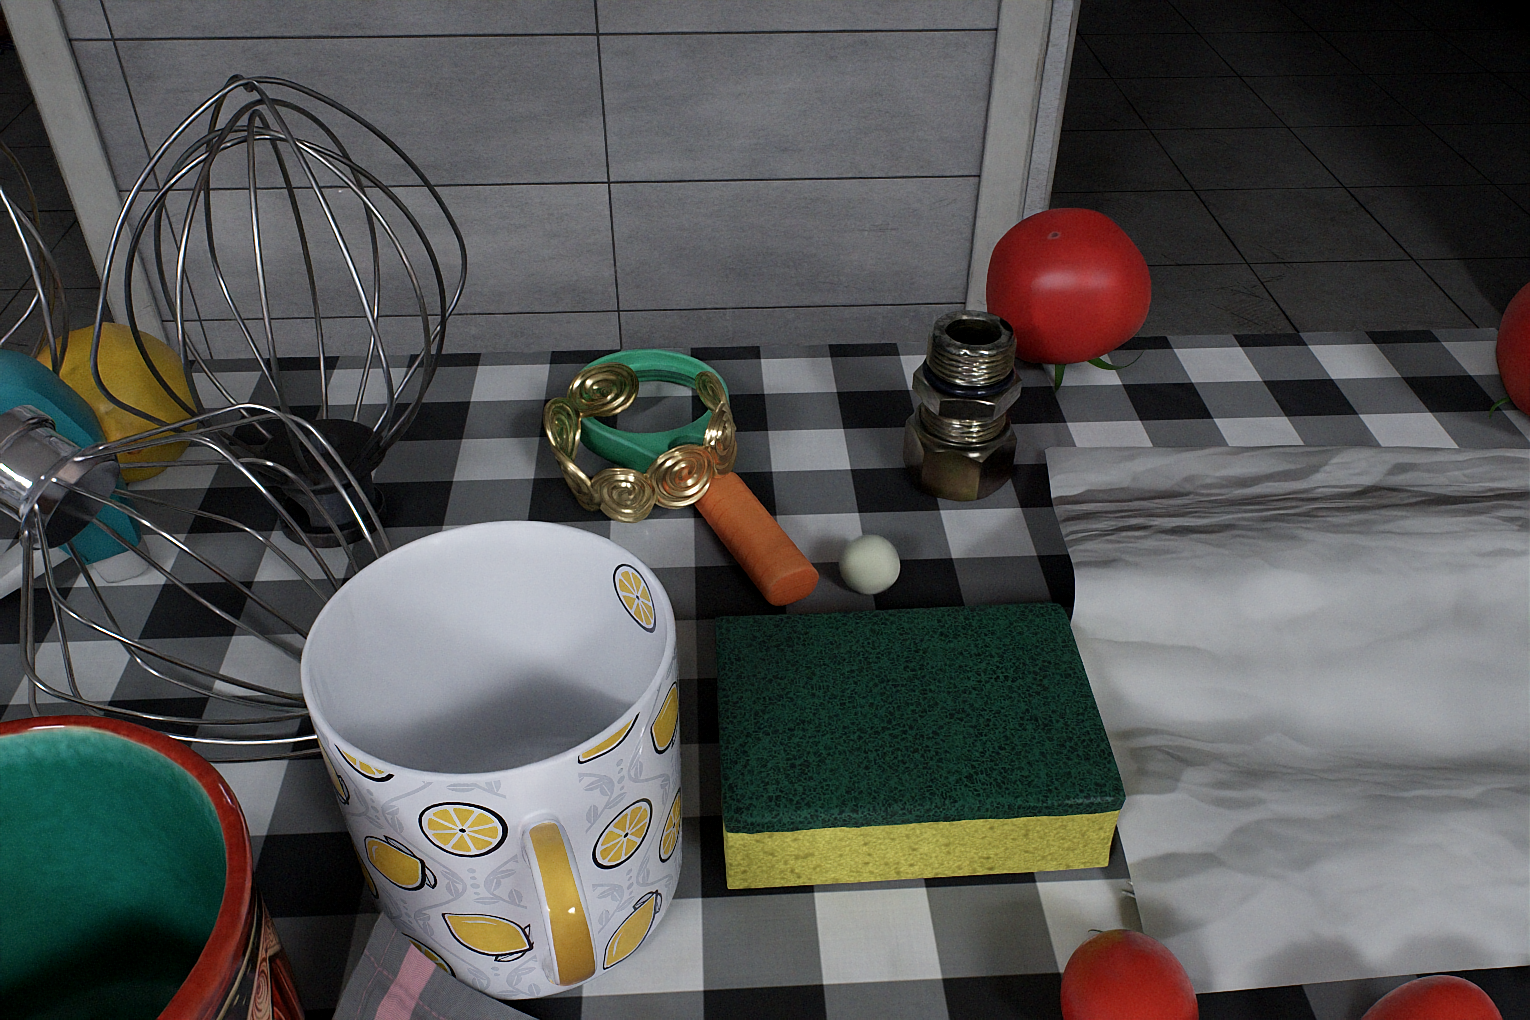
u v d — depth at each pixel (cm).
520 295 185.6
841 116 171.7
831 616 36.3
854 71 168.0
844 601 41.7
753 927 32.3
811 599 41.7
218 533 44.1
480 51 163.6
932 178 178.1
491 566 31.9
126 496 37.1
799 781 31.9
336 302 184.6
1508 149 270.4
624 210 178.3
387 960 27.5
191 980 20.6
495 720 35.0
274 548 40.1
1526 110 287.4
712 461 43.5
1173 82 299.3
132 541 40.9
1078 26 329.7
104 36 159.8
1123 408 50.5
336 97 166.2
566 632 33.2
